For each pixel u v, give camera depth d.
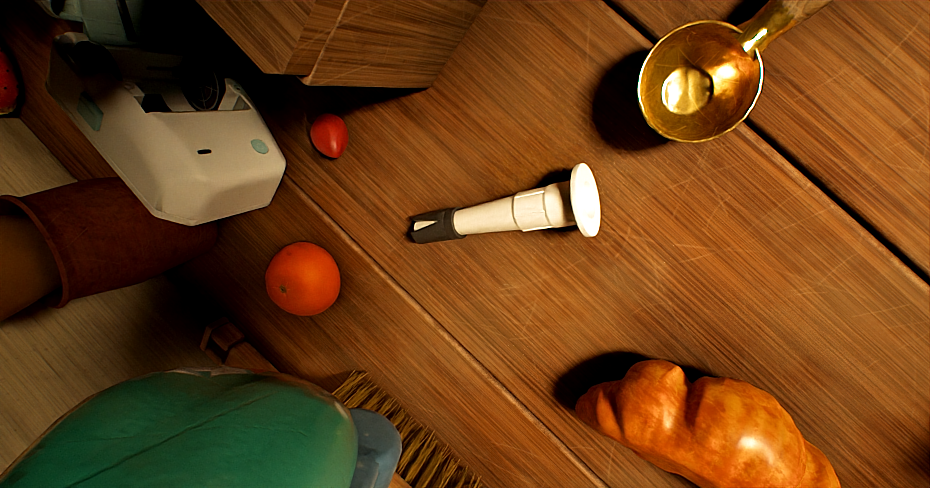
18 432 0.268
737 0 0.171
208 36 0.286
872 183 0.173
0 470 0.252
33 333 0.307
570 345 0.253
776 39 0.171
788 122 0.178
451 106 0.234
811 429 0.214
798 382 0.209
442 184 0.252
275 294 0.286
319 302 0.285
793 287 0.197
